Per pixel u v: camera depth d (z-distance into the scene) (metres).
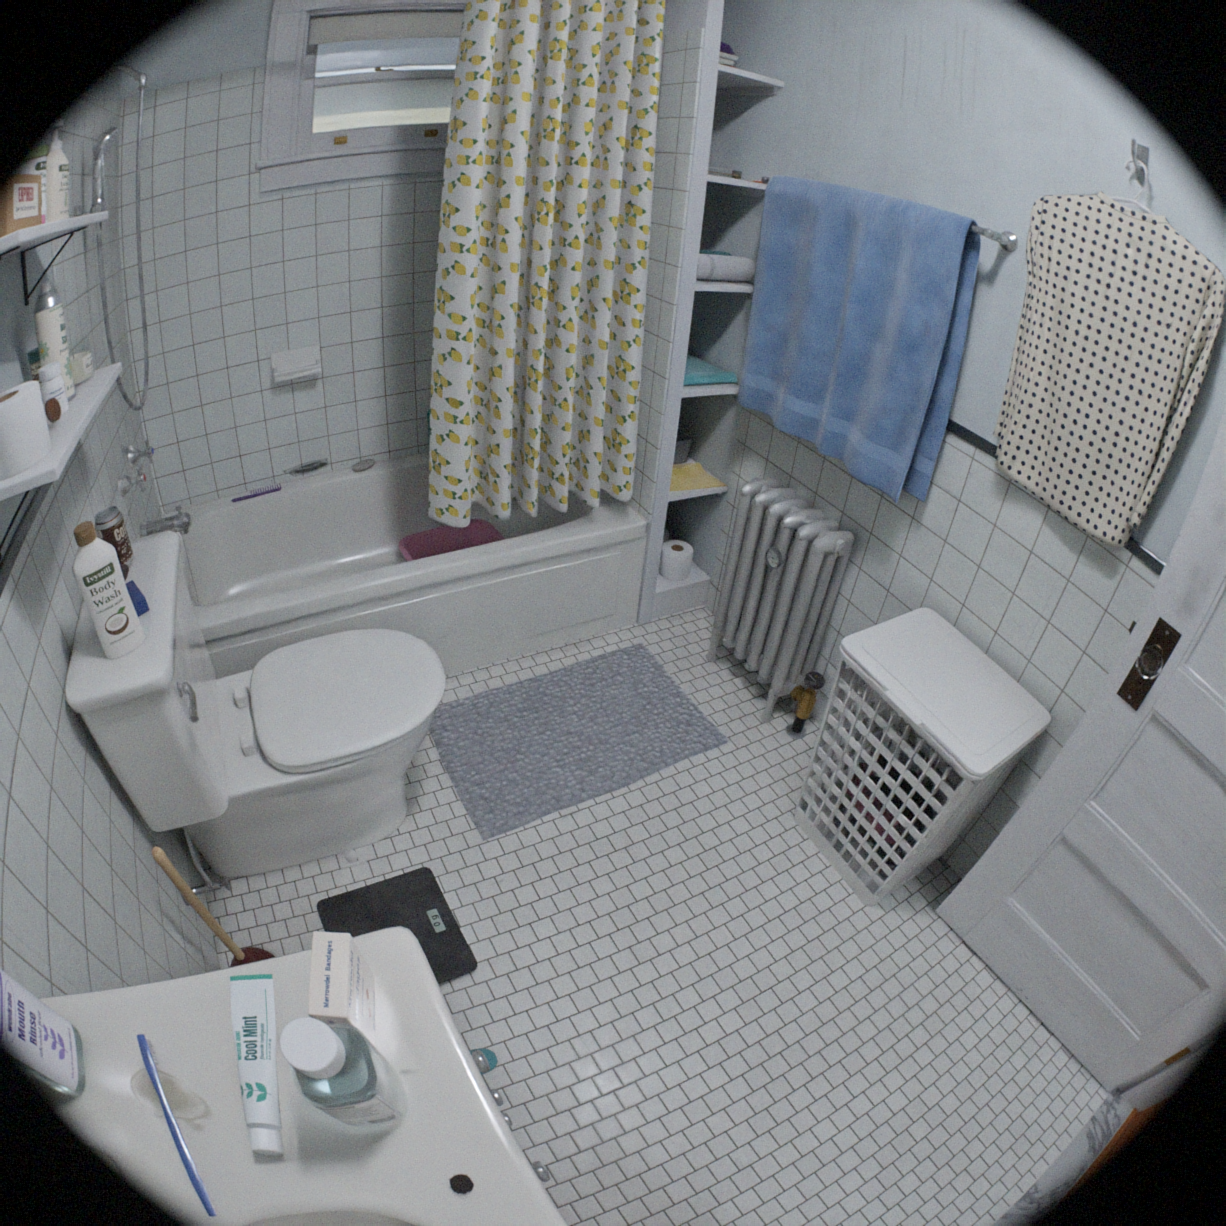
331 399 2.071
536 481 1.810
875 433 1.382
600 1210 0.881
